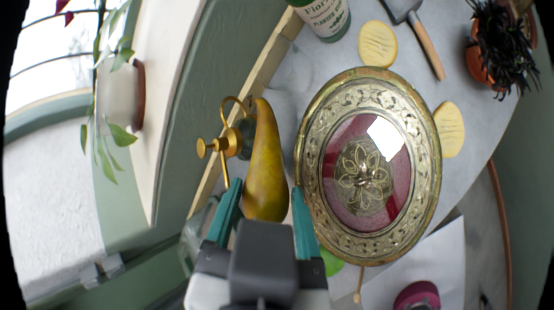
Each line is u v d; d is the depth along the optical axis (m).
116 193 0.379
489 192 0.534
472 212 0.626
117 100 0.244
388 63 0.225
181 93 0.249
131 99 0.280
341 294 0.329
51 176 0.176
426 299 0.316
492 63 0.086
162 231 0.492
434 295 0.307
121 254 0.359
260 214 0.189
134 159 0.435
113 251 0.317
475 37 0.096
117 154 0.431
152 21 0.269
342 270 0.322
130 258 0.413
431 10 0.171
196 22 0.189
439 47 0.178
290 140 0.348
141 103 0.298
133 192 0.429
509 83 0.062
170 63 0.222
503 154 0.332
